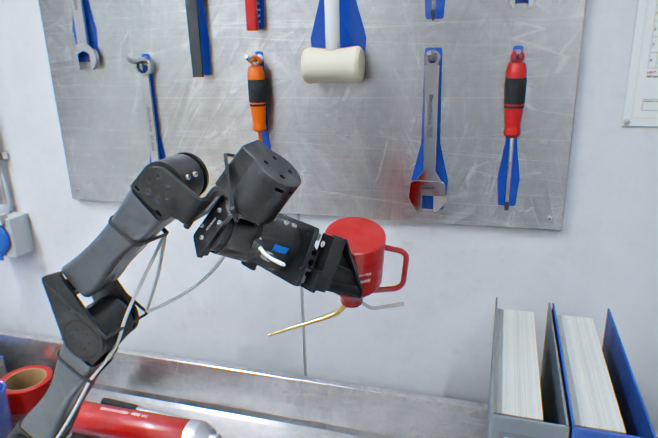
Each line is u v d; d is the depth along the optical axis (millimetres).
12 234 1144
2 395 1034
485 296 941
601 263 870
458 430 964
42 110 1088
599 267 873
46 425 815
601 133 814
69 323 729
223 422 1077
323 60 834
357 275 707
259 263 663
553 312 794
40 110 1090
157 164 625
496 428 584
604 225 852
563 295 902
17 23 1045
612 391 633
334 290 679
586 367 680
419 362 1016
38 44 1046
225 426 1066
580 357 701
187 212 623
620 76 785
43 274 1219
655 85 773
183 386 1118
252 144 611
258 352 1114
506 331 766
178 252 1097
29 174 1146
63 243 1176
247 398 1079
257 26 880
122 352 1139
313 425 1049
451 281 951
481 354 975
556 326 751
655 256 844
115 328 744
